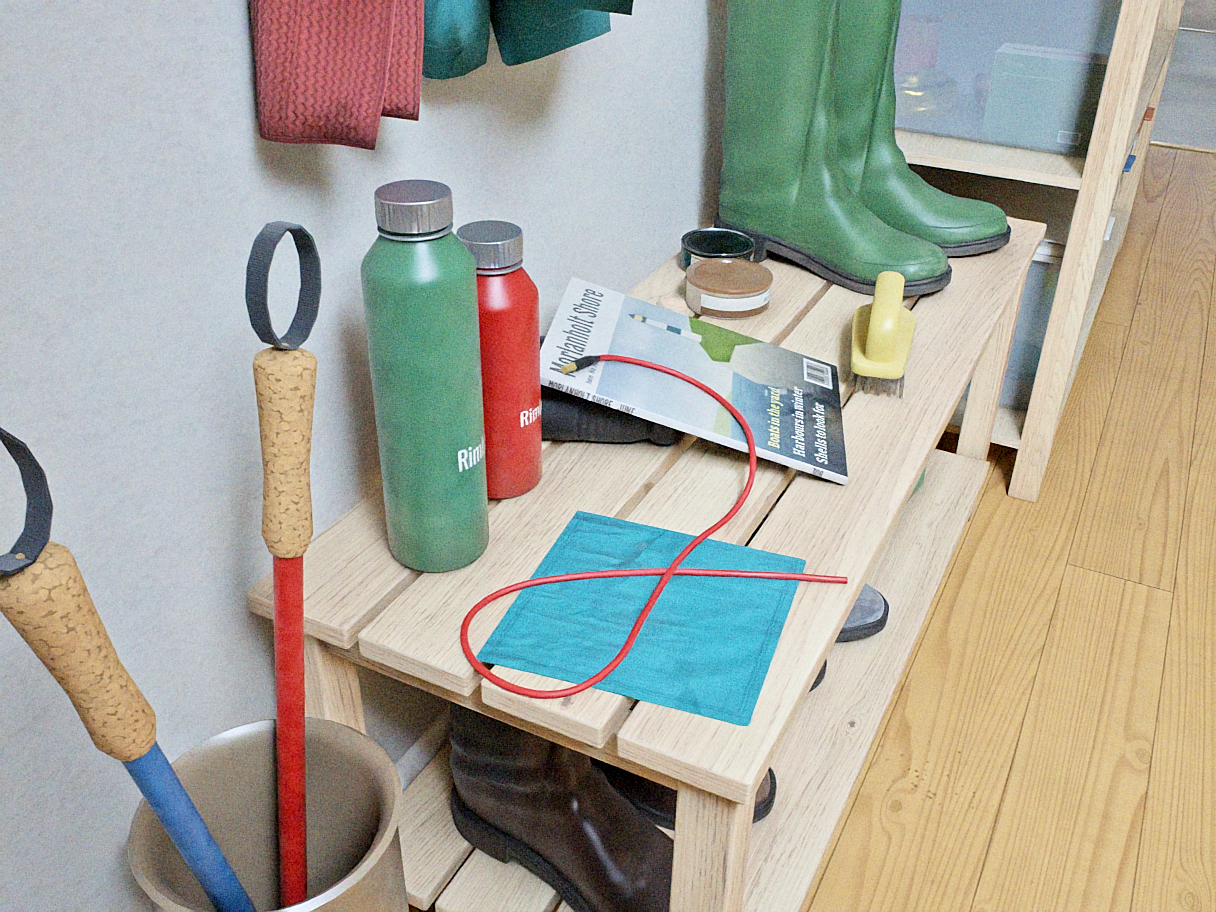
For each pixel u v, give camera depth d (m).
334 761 0.740
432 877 0.994
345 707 0.856
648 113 1.238
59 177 0.599
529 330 0.832
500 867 1.005
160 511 0.728
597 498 0.901
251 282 0.590
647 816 1.047
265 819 0.767
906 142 1.607
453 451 0.764
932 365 1.113
